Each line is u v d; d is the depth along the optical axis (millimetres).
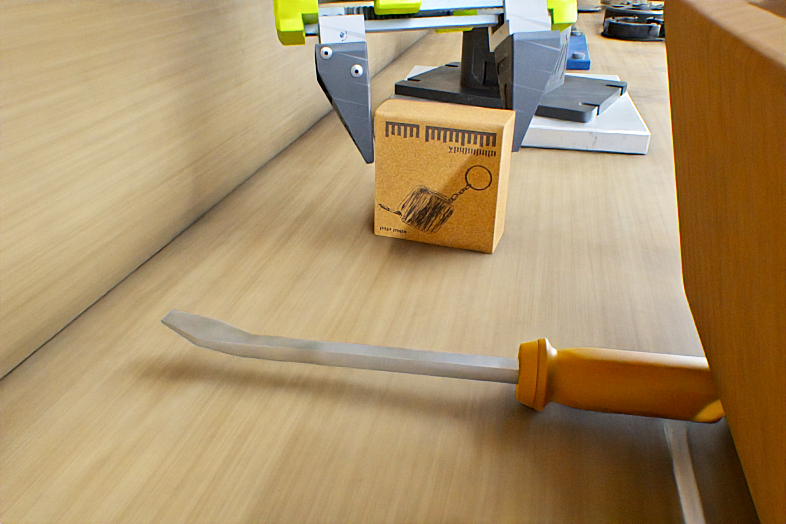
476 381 253
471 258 345
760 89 104
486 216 341
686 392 218
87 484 205
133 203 319
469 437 225
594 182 448
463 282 322
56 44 257
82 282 289
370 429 228
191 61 356
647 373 221
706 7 154
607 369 223
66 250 276
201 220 384
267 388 248
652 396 220
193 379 252
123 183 309
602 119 525
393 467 213
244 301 304
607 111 547
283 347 245
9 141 239
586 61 781
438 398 244
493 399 243
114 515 194
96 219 293
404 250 352
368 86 333
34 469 210
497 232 353
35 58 247
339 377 254
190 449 219
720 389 185
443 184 342
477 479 209
